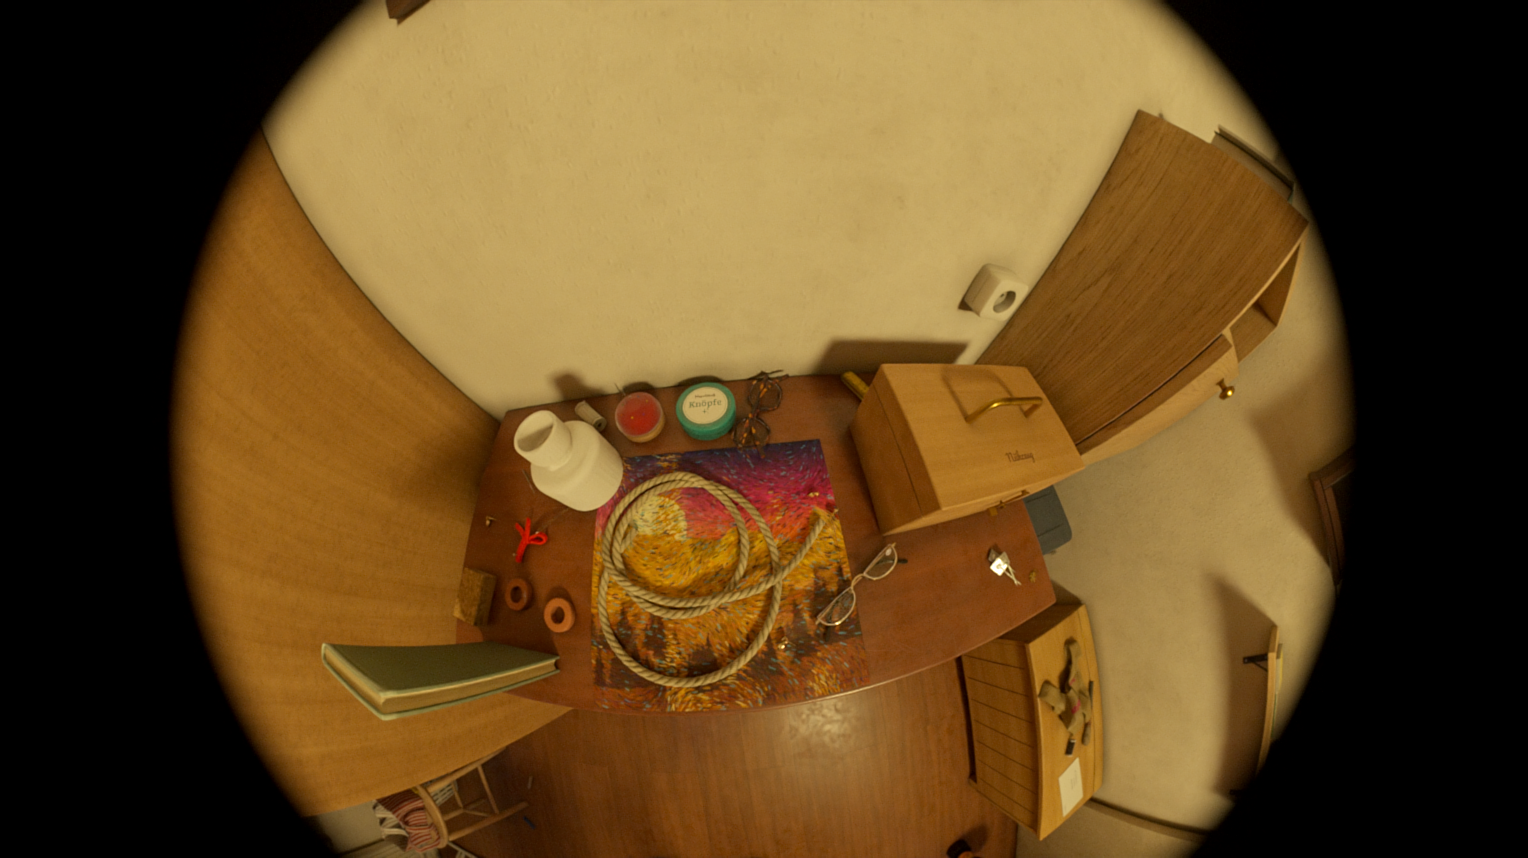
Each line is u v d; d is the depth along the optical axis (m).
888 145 0.161
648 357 0.364
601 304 0.276
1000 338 0.379
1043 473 0.218
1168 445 0.319
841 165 0.180
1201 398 0.165
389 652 0.085
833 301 0.320
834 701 0.793
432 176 0.093
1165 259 0.093
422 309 0.193
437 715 0.143
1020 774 0.352
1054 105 0.082
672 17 0.065
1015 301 0.273
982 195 0.190
